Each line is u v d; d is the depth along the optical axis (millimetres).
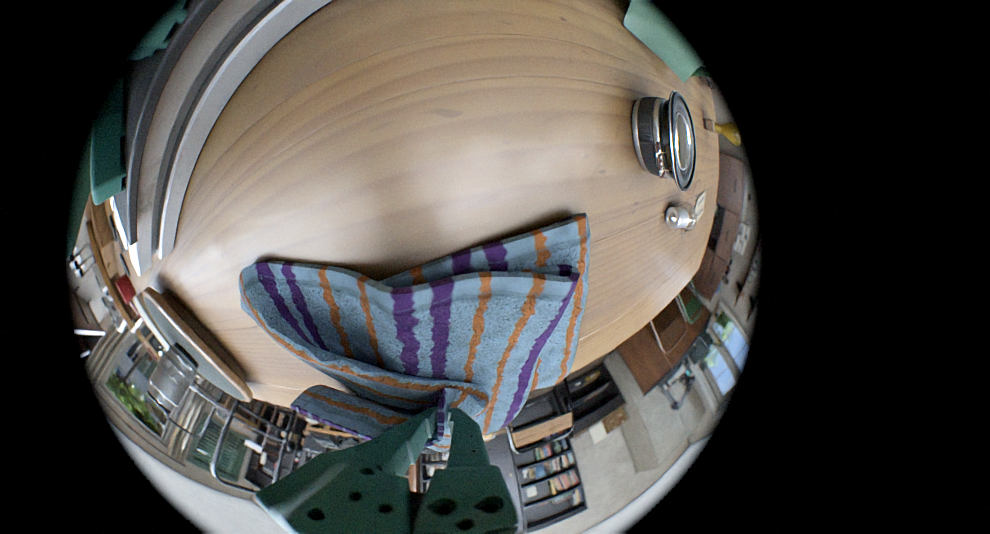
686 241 69
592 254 78
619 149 51
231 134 50
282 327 75
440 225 72
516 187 65
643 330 780
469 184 65
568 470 891
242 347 124
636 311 108
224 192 63
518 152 59
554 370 99
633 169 54
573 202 66
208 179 58
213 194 62
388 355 89
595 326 109
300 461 1784
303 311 89
